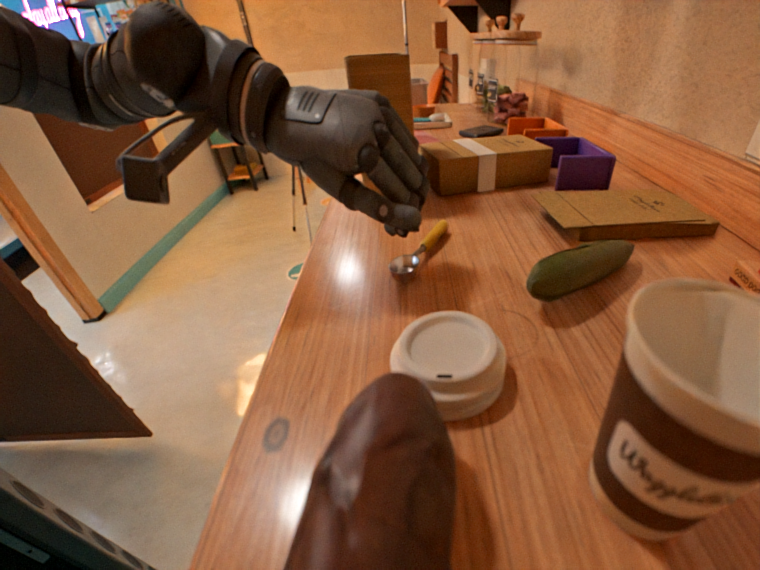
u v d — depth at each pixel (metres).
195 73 0.225
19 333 0.947
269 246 2.561
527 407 0.218
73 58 0.295
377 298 0.305
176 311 1.992
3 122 1.395
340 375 0.240
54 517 0.439
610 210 0.396
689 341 0.152
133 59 0.207
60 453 1.309
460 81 2.317
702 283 0.138
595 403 0.220
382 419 0.133
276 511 0.173
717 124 0.420
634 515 0.151
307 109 0.235
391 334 0.270
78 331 1.894
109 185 2.141
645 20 0.519
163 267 2.400
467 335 0.232
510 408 0.218
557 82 0.866
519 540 0.163
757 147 0.365
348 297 0.307
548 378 0.235
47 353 1.008
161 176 0.212
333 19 3.044
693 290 0.139
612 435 0.144
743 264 0.308
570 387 0.229
